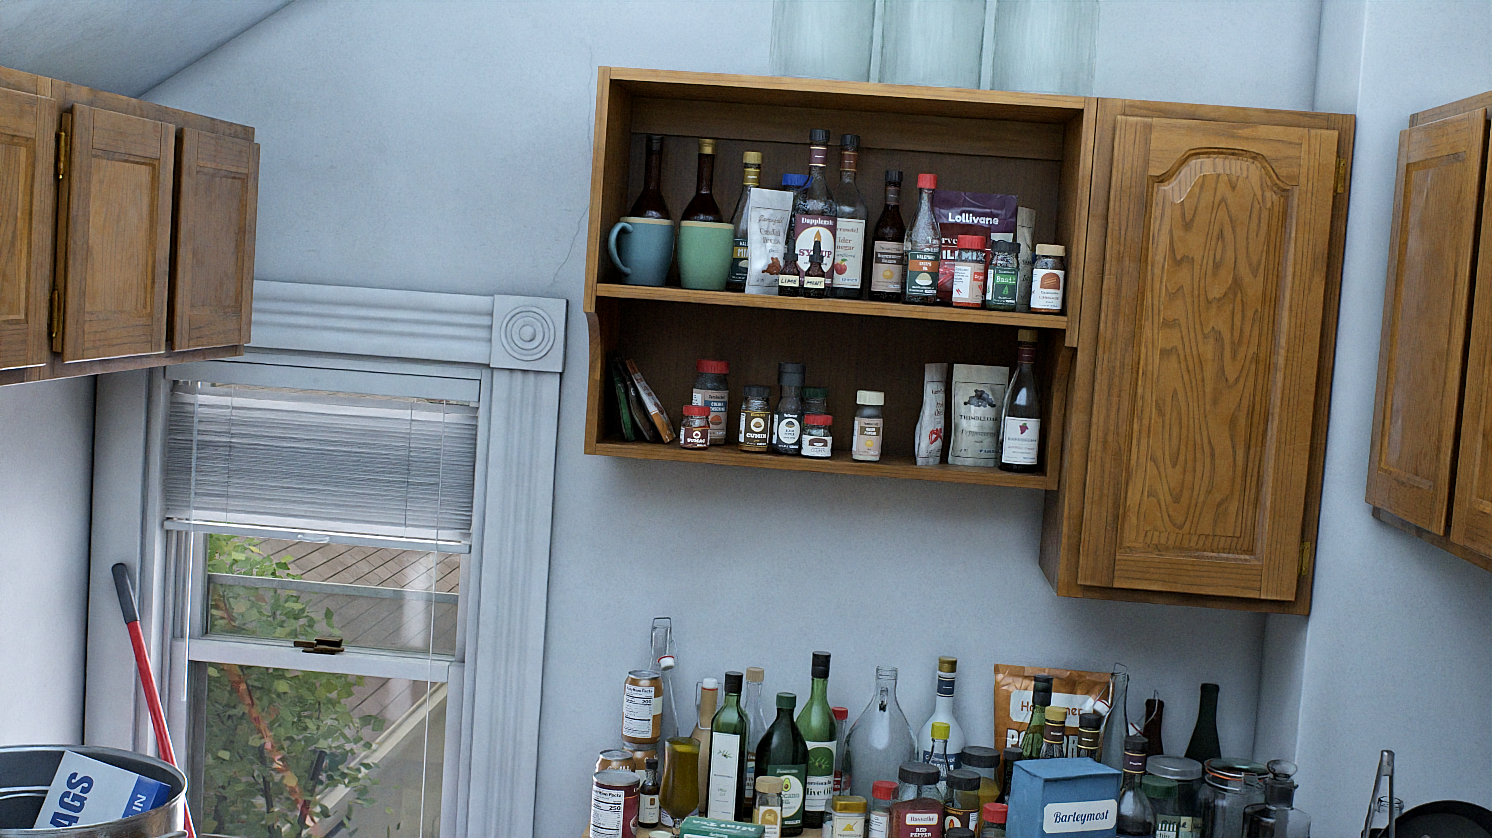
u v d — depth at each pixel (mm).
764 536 3126
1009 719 3050
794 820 2982
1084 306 2755
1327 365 2736
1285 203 2708
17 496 2911
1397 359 2639
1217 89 3014
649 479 3132
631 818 2856
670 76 2778
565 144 3098
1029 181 3039
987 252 2974
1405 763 2790
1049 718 2766
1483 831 2515
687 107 3053
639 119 3061
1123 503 2756
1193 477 2743
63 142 2281
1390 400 2657
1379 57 2710
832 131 3039
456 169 3114
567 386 3130
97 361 2458
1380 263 2734
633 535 3142
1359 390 2751
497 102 3100
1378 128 2719
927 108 2906
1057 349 2868
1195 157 2712
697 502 3130
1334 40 2885
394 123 3116
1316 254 2704
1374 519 2764
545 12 3083
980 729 3126
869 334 3078
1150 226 2724
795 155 3064
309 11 3111
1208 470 2741
